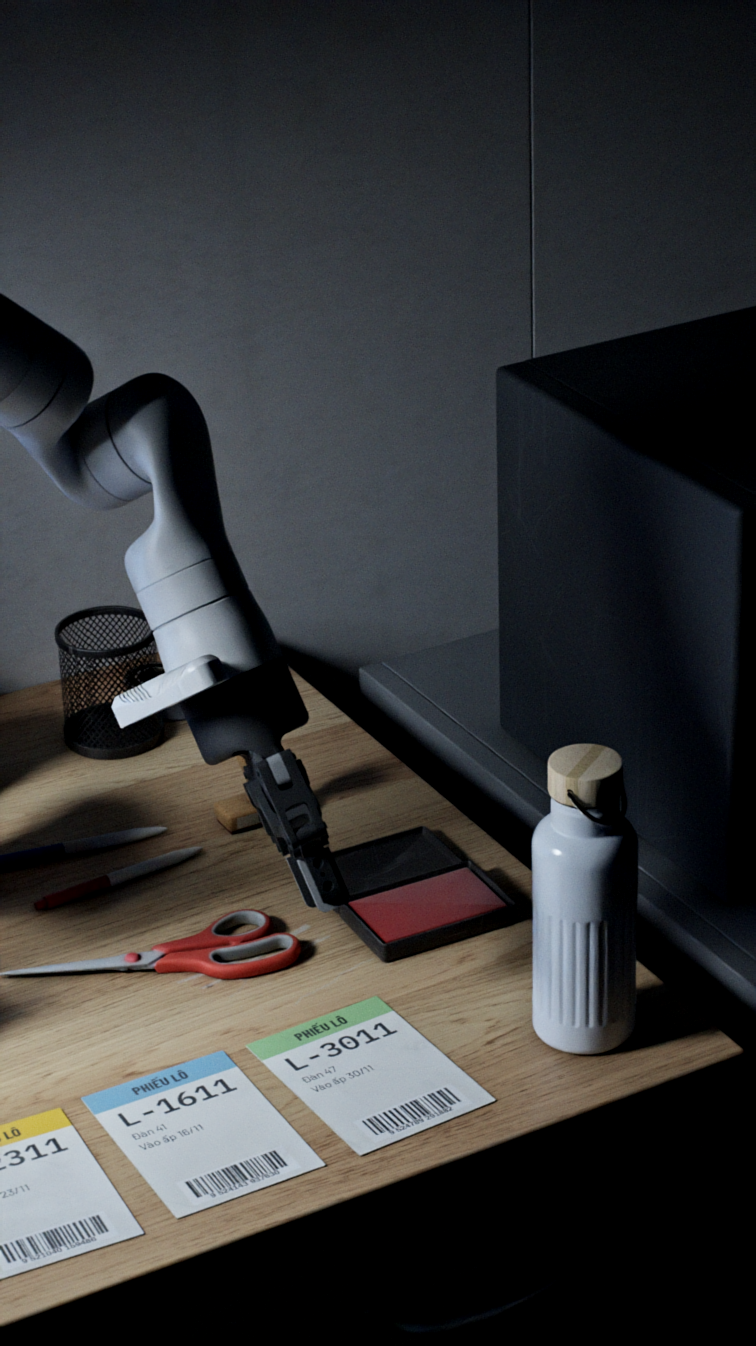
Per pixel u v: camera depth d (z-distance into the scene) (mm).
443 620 2603
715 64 2508
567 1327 1960
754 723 2060
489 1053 1914
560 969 1878
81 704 2276
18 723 2352
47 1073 1910
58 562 2380
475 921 2037
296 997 1982
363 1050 1920
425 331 2469
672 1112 1925
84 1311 1711
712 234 2580
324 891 1812
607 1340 1985
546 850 1848
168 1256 1735
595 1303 1964
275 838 1914
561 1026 1898
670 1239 1976
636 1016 1947
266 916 2055
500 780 2303
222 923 2052
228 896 2102
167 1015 1967
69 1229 1760
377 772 2259
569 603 2219
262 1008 1971
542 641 2273
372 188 2386
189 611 1834
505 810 2304
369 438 2484
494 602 2624
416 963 2015
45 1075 1908
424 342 2473
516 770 2319
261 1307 1810
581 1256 1938
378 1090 1879
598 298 2546
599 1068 1895
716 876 2123
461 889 2073
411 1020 1952
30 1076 1908
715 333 2280
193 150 2290
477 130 2414
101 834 2188
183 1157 1821
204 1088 1888
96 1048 1935
